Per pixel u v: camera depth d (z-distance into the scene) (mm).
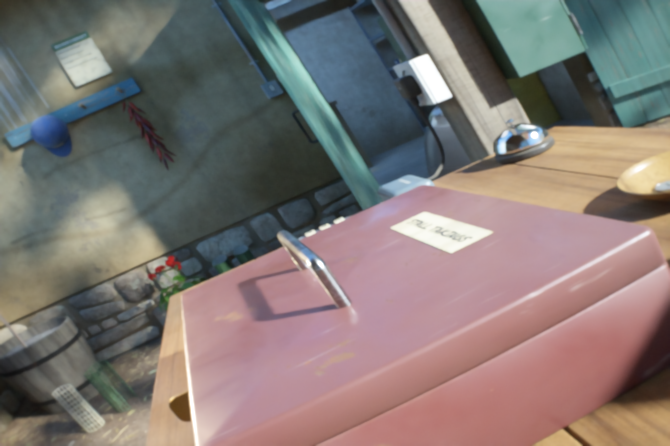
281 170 3550
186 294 534
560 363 293
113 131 3337
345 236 509
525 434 296
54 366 2942
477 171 889
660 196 492
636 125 3814
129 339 3578
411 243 424
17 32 3136
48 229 3371
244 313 421
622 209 543
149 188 3434
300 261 463
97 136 3326
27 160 3278
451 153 1971
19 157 3267
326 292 397
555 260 305
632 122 3811
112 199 3407
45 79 3214
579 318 291
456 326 281
